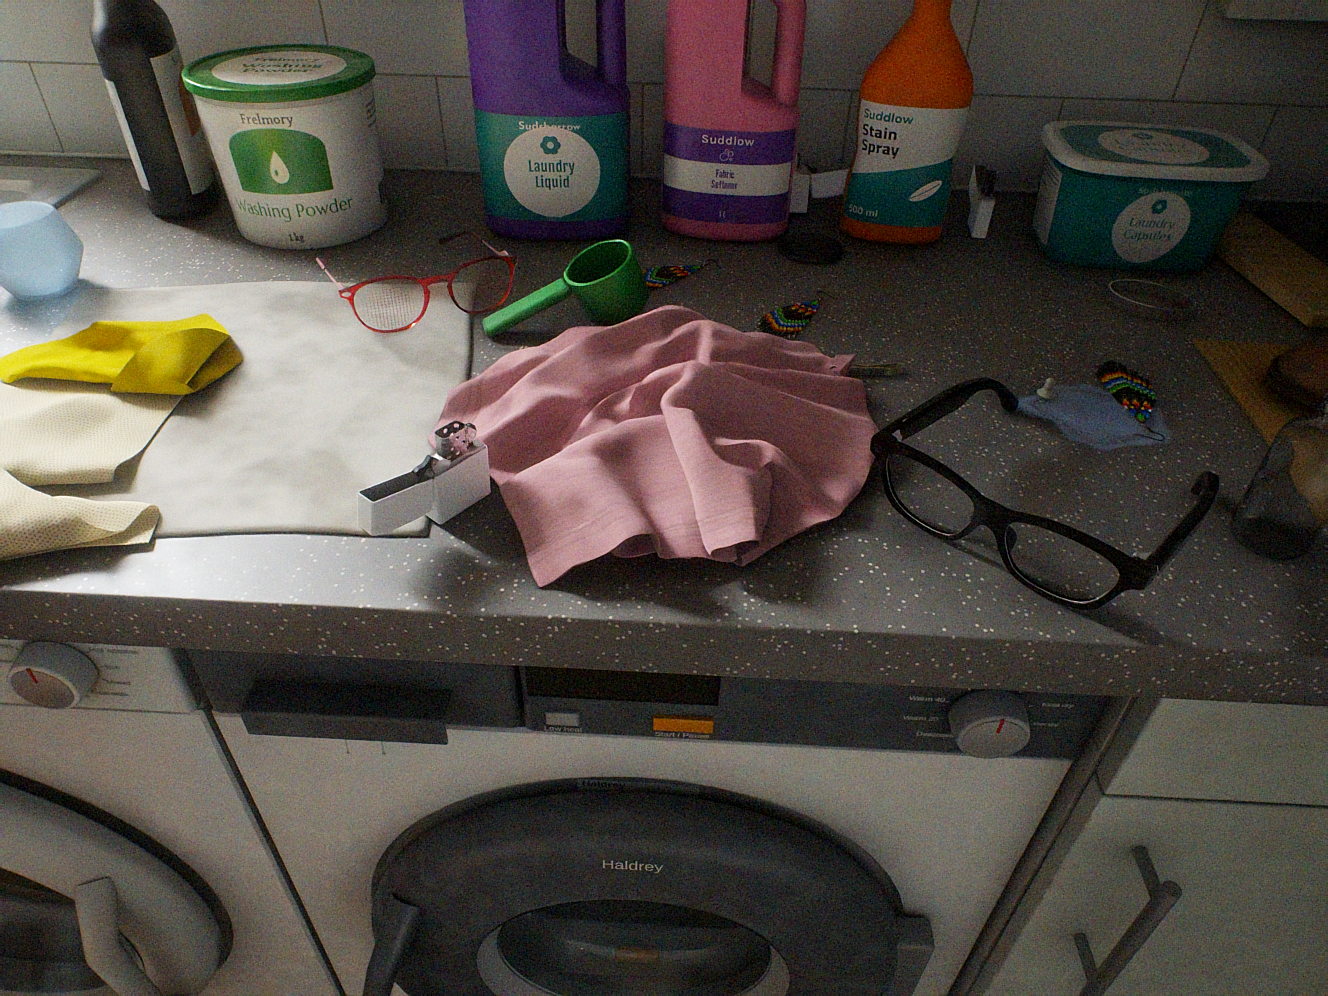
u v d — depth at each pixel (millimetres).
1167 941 692
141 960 782
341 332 648
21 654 563
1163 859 619
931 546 482
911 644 435
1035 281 739
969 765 611
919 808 647
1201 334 674
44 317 658
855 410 576
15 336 636
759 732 593
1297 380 580
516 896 661
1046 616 443
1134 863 624
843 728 586
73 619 453
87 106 892
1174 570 471
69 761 661
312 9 827
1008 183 896
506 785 654
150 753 650
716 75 701
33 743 649
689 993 844
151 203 794
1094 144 740
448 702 573
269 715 564
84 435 535
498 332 642
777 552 476
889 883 729
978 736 549
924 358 638
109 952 685
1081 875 637
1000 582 461
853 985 732
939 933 764
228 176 730
